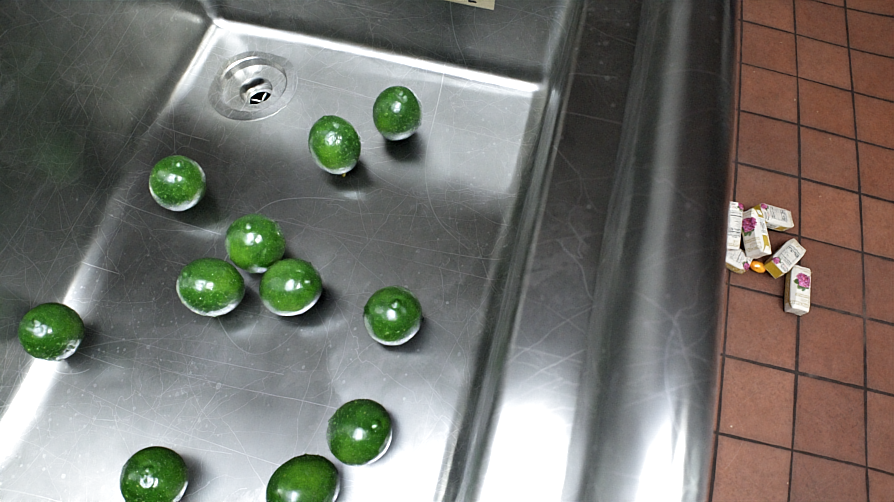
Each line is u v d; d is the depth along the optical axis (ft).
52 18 1.526
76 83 1.676
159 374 1.751
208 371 1.758
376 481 1.634
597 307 0.767
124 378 1.744
